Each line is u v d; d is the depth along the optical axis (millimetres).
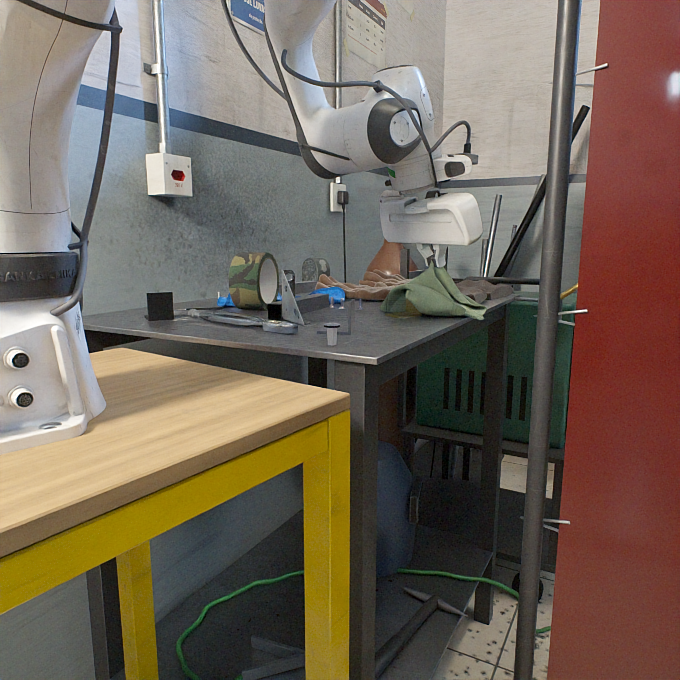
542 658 1311
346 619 590
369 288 1166
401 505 1274
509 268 2312
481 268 2029
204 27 1164
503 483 2241
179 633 1101
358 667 708
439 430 1590
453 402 1563
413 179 869
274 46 764
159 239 1107
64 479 354
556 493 1407
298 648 1026
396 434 1750
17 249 418
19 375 419
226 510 1370
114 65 425
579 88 2208
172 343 1162
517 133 2345
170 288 1144
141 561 802
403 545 1293
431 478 1961
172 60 1096
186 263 1177
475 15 2352
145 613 817
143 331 789
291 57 770
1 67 376
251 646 1066
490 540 1382
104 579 957
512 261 2331
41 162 423
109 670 984
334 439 536
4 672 901
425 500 1797
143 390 560
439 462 2359
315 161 853
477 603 1427
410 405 1757
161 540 1184
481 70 2375
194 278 1202
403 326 831
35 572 313
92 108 951
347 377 648
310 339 726
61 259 446
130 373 630
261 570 1309
